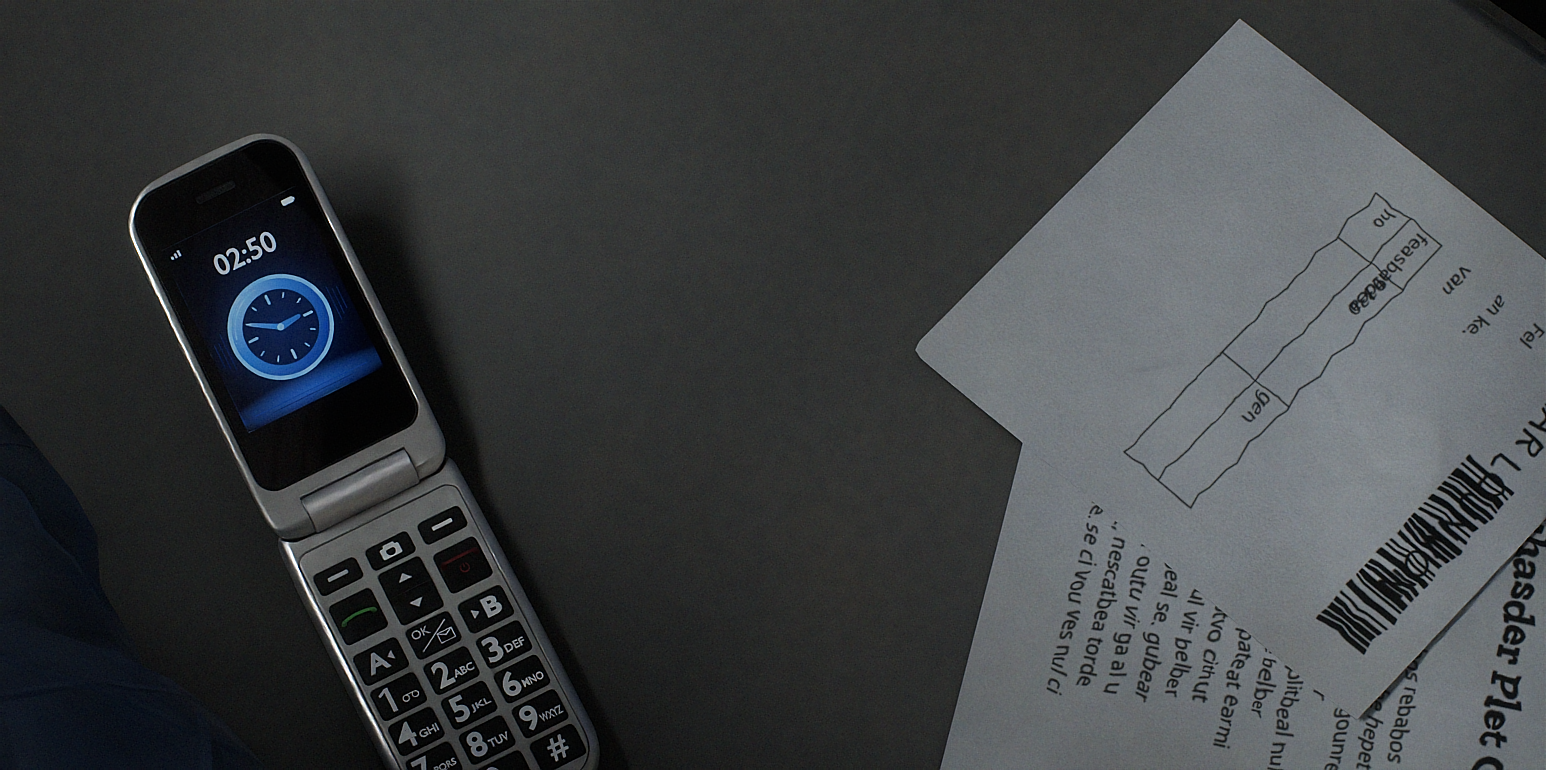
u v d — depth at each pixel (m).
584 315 0.702
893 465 0.689
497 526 0.688
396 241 0.709
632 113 0.716
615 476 0.691
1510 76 0.712
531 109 0.718
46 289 0.709
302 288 0.687
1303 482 0.684
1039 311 0.698
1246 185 0.705
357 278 0.688
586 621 0.681
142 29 0.727
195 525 0.691
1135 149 0.709
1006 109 0.714
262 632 0.683
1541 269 0.697
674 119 0.716
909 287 0.702
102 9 0.729
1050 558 0.681
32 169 0.718
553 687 0.670
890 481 0.688
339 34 0.725
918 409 0.693
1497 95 0.710
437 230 0.710
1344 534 0.680
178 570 0.688
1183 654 0.674
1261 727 0.668
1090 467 0.686
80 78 0.724
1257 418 0.688
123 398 0.700
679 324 0.701
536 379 0.698
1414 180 0.704
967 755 0.668
